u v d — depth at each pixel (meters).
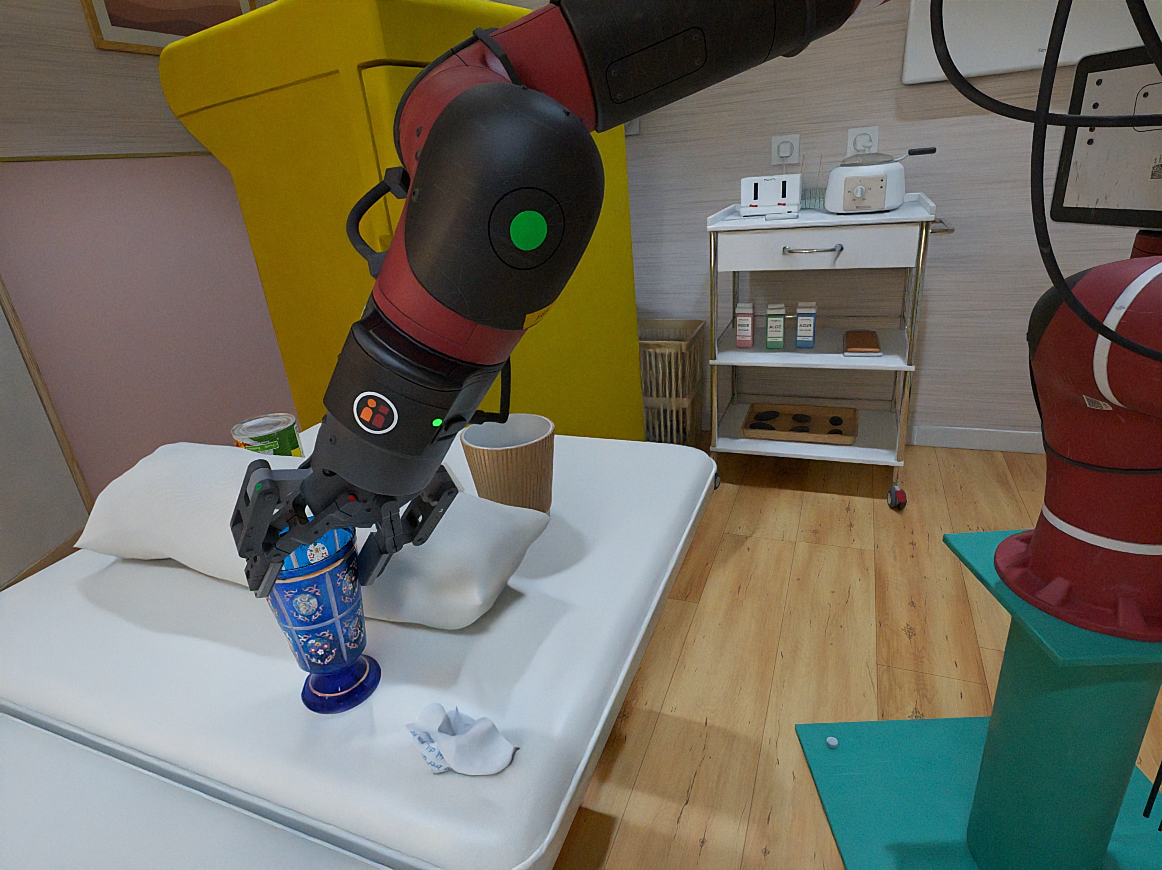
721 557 1.727
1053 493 0.733
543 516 0.611
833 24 0.437
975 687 1.255
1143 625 0.676
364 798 0.440
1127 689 0.730
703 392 2.465
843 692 1.272
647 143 2.201
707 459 0.883
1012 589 0.761
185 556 0.655
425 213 0.307
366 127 1.134
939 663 1.319
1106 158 0.652
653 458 0.876
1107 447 0.664
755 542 1.778
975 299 2.011
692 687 1.318
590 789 1.125
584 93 0.420
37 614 0.665
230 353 2.291
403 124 0.383
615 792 1.116
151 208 1.999
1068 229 1.858
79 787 0.464
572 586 0.628
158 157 2.007
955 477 2.009
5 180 1.653
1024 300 1.963
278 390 2.496
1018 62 1.697
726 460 2.259
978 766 1.087
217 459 0.663
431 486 0.456
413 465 0.381
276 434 0.809
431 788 0.437
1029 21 1.659
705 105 2.090
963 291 2.015
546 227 0.306
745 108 2.050
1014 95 1.791
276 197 1.361
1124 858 0.933
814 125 1.997
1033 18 1.654
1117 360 0.556
